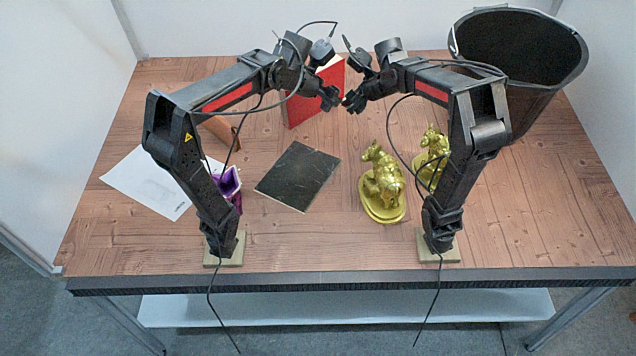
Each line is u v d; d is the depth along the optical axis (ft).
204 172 2.573
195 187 2.567
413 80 2.706
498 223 3.479
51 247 3.359
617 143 3.632
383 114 4.299
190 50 4.912
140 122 4.323
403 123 4.212
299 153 3.989
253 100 4.483
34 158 3.192
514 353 5.095
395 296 4.774
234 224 3.067
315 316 4.660
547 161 3.863
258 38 4.793
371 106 4.376
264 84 2.693
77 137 3.734
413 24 4.673
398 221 3.508
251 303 4.771
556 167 3.818
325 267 3.280
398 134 4.122
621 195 3.598
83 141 3.823
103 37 4.214
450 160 2.550
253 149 4.055
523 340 5.184
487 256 3.300
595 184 3.692
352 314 4.662
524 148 3.966
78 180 3.733
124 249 3.428
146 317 4.710
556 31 3.693
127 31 4.661
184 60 4.937
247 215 3.594
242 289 3.292
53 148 3.411
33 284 5.819
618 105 3.611
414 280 3.205
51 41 3.427
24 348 5.300
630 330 5.229
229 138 3.907
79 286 3.255
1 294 5.746
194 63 4.898
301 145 4.050
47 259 3.310
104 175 3.895
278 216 3.579
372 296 4.781
